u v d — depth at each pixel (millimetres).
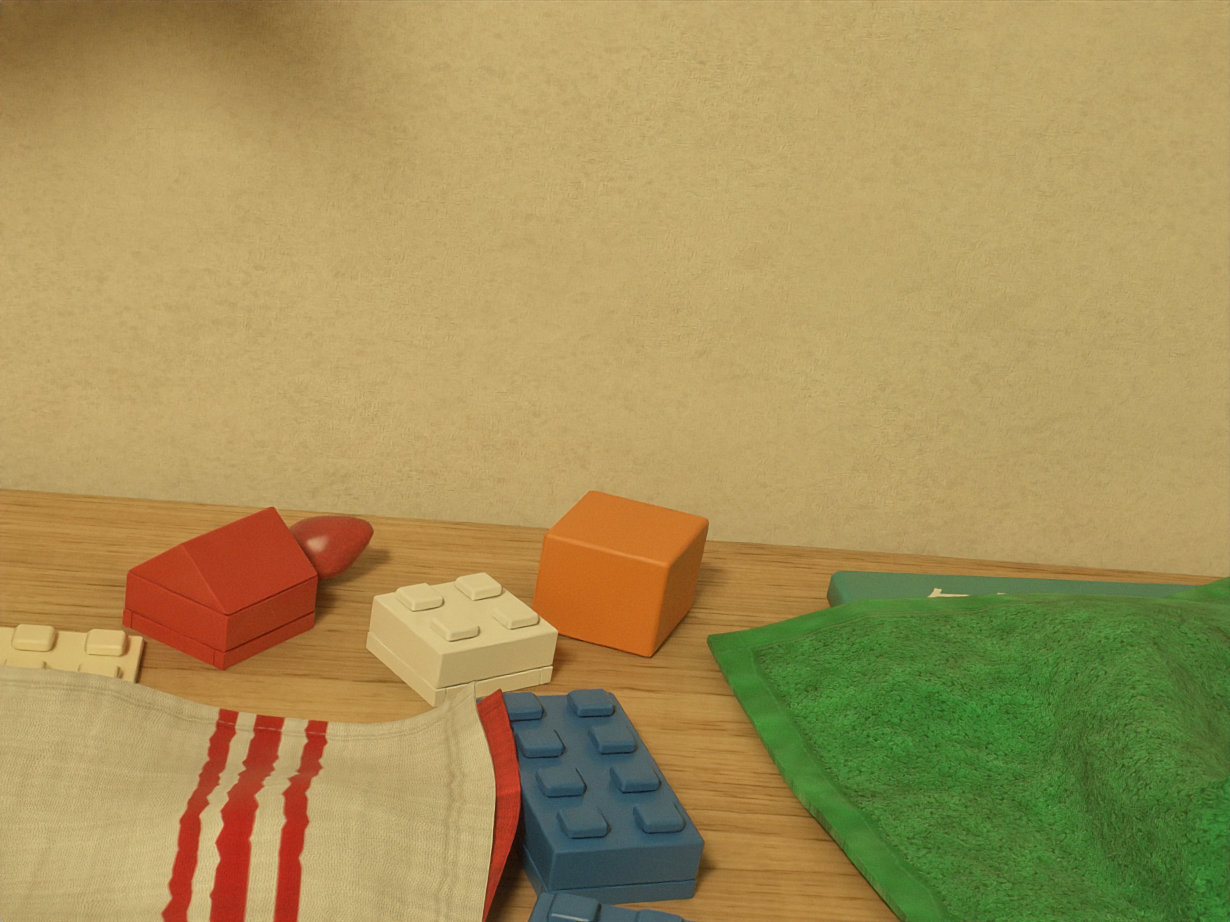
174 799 630
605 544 749
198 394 824
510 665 727
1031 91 784
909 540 870
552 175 790
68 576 765
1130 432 852
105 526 799
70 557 777
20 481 837
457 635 714
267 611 729
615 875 633
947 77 780
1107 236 812
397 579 789
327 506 849
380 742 690
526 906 633
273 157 781
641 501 855
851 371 833
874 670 737
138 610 735
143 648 730
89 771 648
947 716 721
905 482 857
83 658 713
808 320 822
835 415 842
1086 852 669
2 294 800
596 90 775
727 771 706
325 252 799
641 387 832
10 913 572
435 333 817
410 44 764
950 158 794
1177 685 703
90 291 802
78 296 802
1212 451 858
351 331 815
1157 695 691
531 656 729
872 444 849
